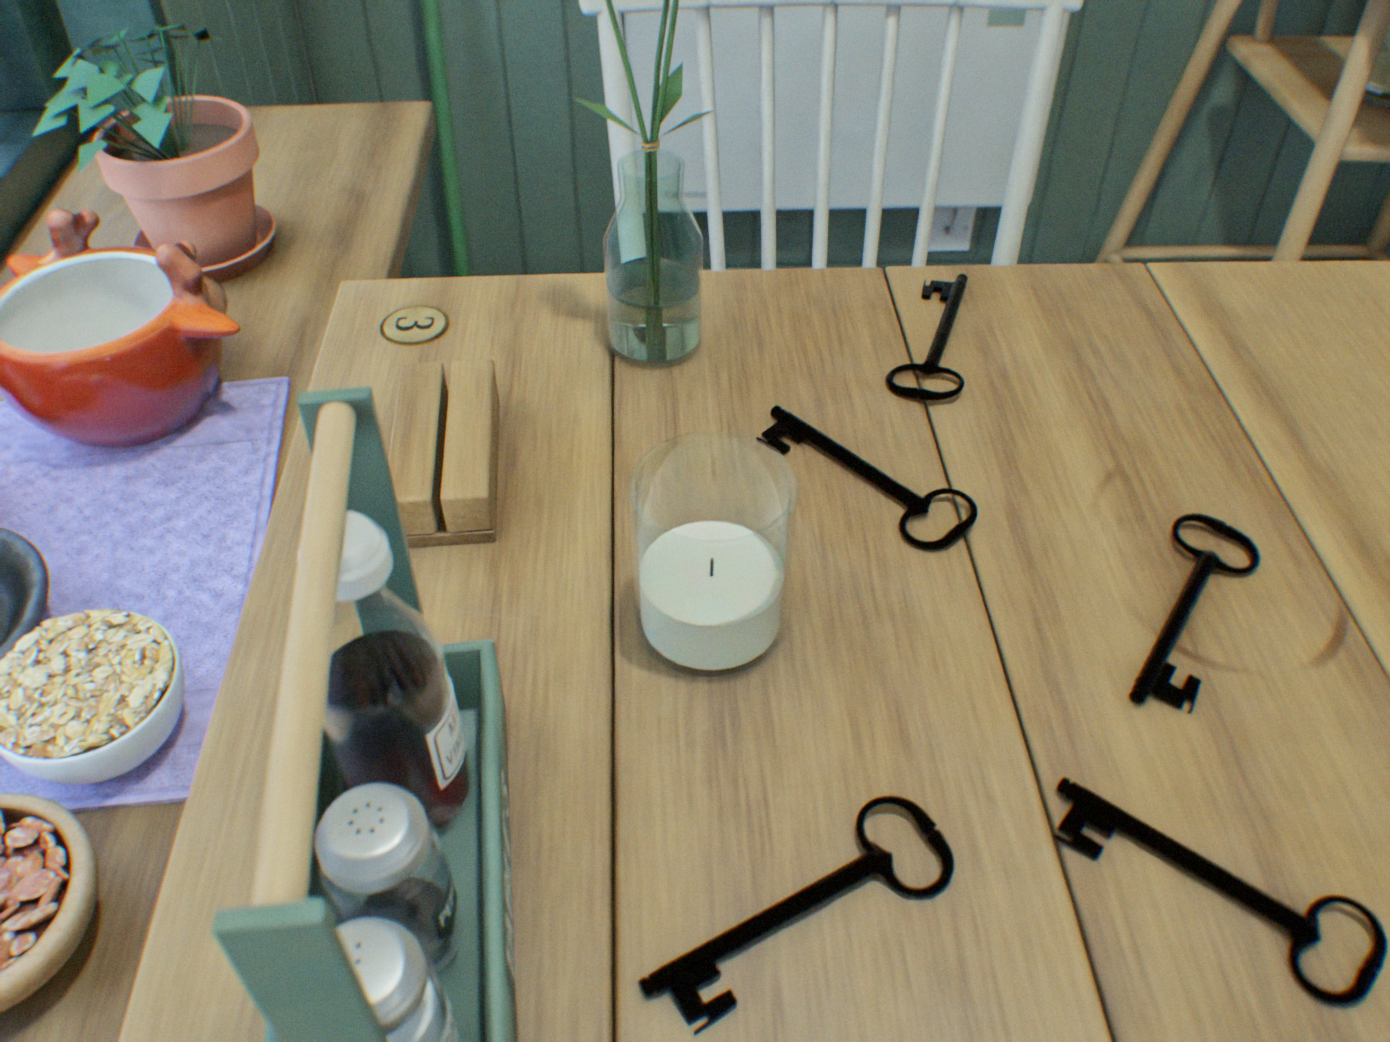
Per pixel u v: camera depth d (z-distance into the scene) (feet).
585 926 1.436
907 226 6.187
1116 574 1.869
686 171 5.568
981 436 2.112
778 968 1.399
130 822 2.006
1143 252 6.083
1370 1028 1.340
